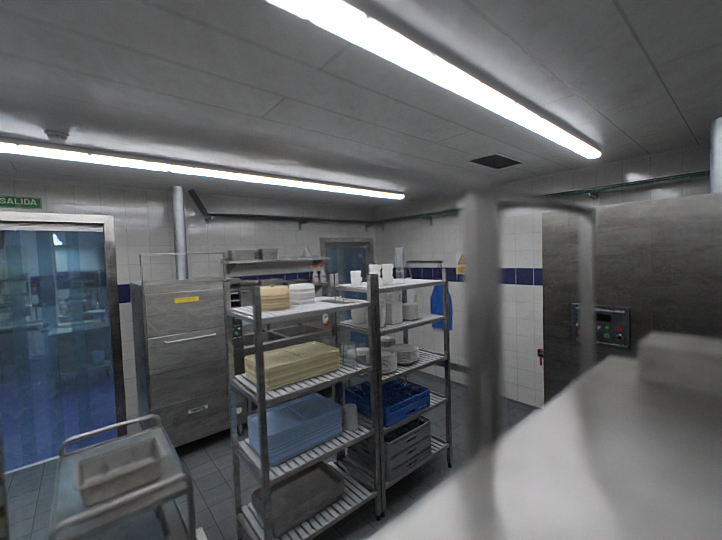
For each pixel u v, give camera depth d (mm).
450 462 2836
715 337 1819
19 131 1947
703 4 1110
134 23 1105
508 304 3987
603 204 3213
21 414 4171
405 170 502
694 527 466
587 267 1106
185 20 1099
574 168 3336
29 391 4934
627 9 1121
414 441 2532
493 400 708
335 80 1507
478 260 650
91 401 4492
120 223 3424
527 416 3671
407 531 476
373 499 2506
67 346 5129
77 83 1456
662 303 1978
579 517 490
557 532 465
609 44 1312
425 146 2484
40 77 1400
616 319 2129
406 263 5204
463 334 4486
